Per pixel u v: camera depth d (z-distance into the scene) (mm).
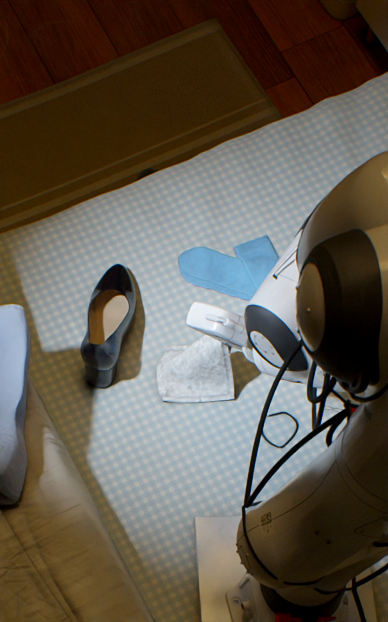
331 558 885
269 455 1372
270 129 1605
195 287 1480
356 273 624
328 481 817
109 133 2262
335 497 815
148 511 1332
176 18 2405
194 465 1365
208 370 1360
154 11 2412
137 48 2368
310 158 1581
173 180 1557
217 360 1337
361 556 932
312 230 787
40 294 1471
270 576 914
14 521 1180
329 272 633
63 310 1461
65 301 1467
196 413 1397
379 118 1605
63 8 2409
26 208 2177
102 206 1537
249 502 930
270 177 1565
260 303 1027
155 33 2386
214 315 1154
